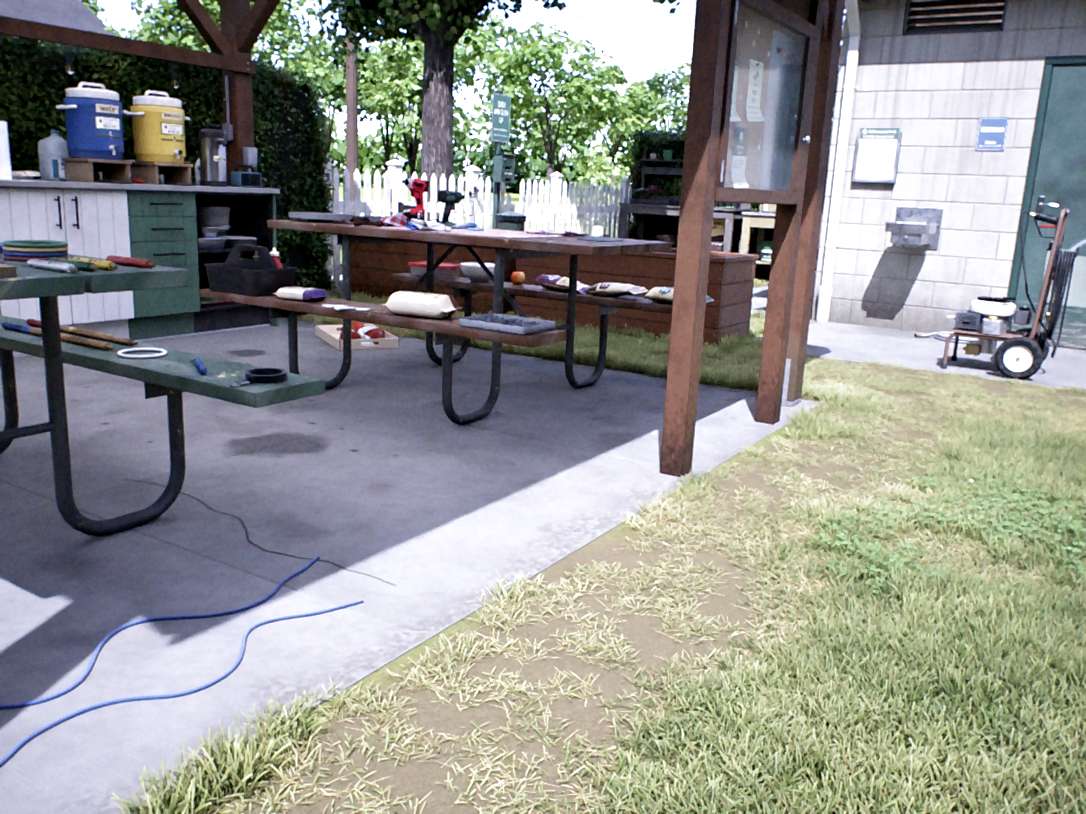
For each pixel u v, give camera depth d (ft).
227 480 9.780
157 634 6.462
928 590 7.556
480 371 16.146
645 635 6.835
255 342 17.940
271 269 13.430
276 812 4.749
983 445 12.134
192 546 8.011
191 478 9.791
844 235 24.453
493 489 9.888
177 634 6.475
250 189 18.639
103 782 4.878
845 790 4.980
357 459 10.727
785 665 6.320
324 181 24.324
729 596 7.570
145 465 10.151
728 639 6.807
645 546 8.522
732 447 11.990
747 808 4.691
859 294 24.513
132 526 8.327
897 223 22.405
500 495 9.706
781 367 13.163
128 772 4.969
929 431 13.442
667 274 19.900
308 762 5.167
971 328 18.374
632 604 7.340
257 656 6.229
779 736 5.460
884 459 11.745
